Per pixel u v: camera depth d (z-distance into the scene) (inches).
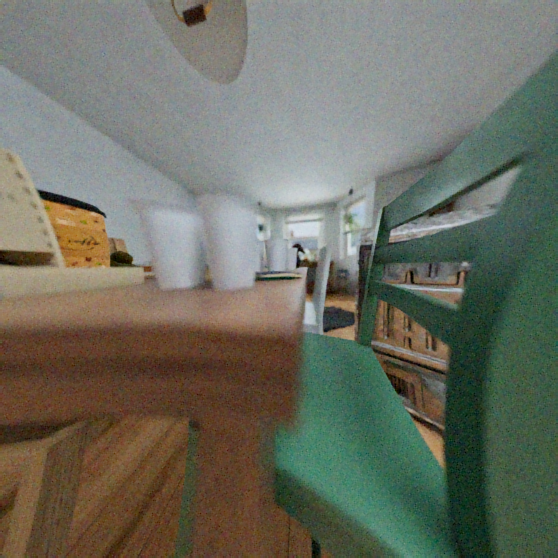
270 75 52.17
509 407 5.99
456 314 7.17
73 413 7.42
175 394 3.06
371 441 10.47
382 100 61.57
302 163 86.97
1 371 3.89
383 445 10.38
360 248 30.51
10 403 3.75
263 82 53.51
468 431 6.76
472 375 6.44
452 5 48.22
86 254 12.38
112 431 30.11
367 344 20.35
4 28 55.00
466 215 23.76
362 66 52.71
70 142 68.88
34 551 13.99
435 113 70.50
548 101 6.84
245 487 5.12
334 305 97.46
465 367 6.65
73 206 12.00
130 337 3.15
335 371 15.85
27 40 55.66
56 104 68.55
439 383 26.29
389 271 27.92
